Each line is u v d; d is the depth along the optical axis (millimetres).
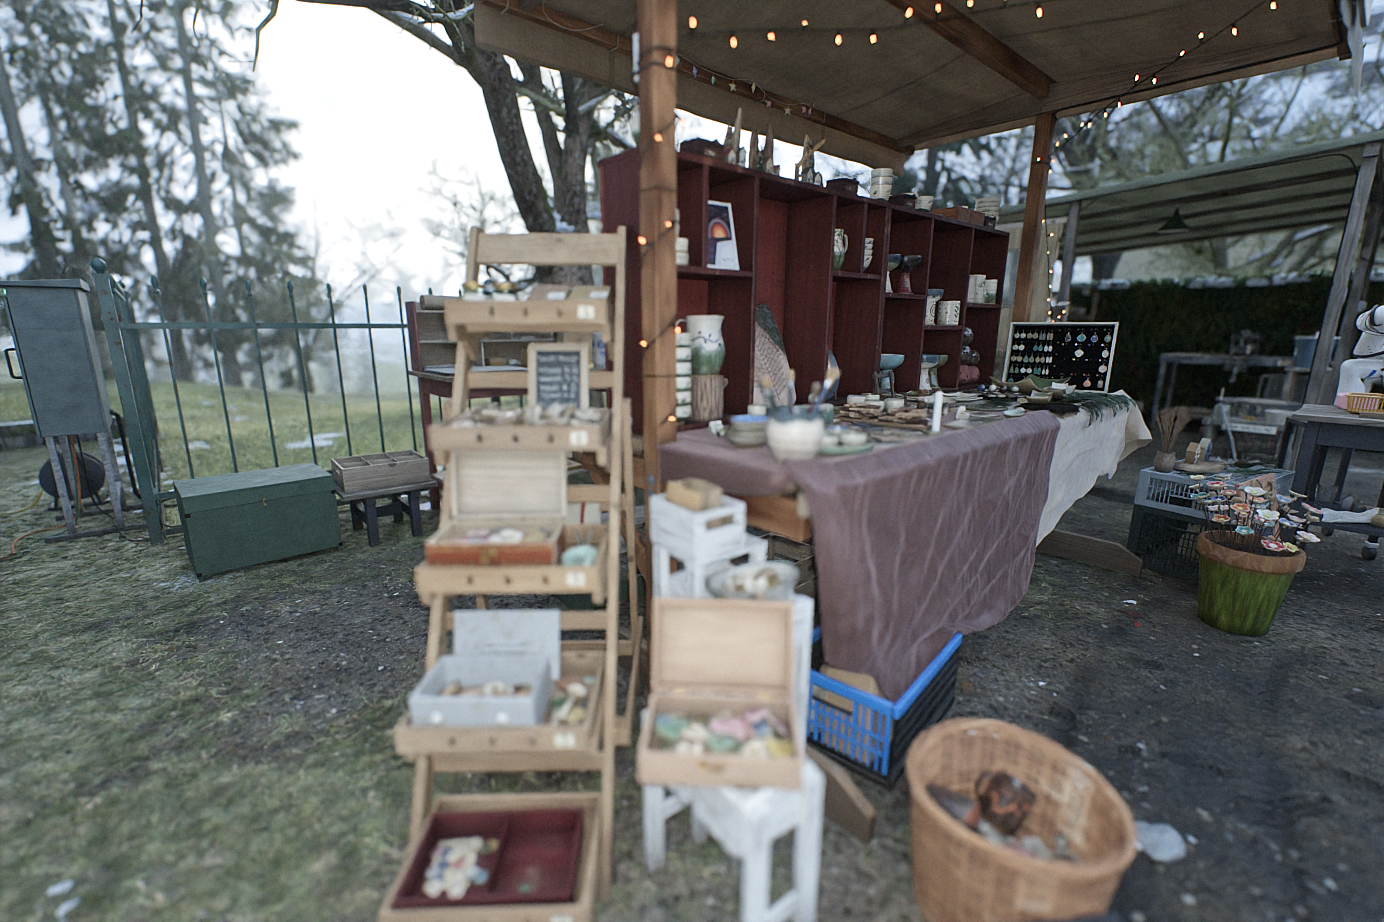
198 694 1878
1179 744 1670
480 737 1126
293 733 1701
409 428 6130
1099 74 2676
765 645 1171
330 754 1619
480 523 1353
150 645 2162
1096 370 2806
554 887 1141
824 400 2212
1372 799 1478
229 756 1604
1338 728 1740
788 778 981
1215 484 2237
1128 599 2557
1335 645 2194
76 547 3089
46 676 1970
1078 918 982
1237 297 6630
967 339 3000
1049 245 6802
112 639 2185
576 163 5601
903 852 1324
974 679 1974
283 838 1354
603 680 1342
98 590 2604
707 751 1071
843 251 2160
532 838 1250
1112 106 2781
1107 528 3455
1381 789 1511
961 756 1316
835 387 2423
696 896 1221
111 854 1307
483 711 1150
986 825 1225
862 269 2230
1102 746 1661
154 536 3136
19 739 1660
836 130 3084
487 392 3312
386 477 3123
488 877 1106
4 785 1506
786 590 1222
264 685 1917
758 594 1162
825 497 1269
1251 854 1323
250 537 2779
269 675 1981
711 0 1967
